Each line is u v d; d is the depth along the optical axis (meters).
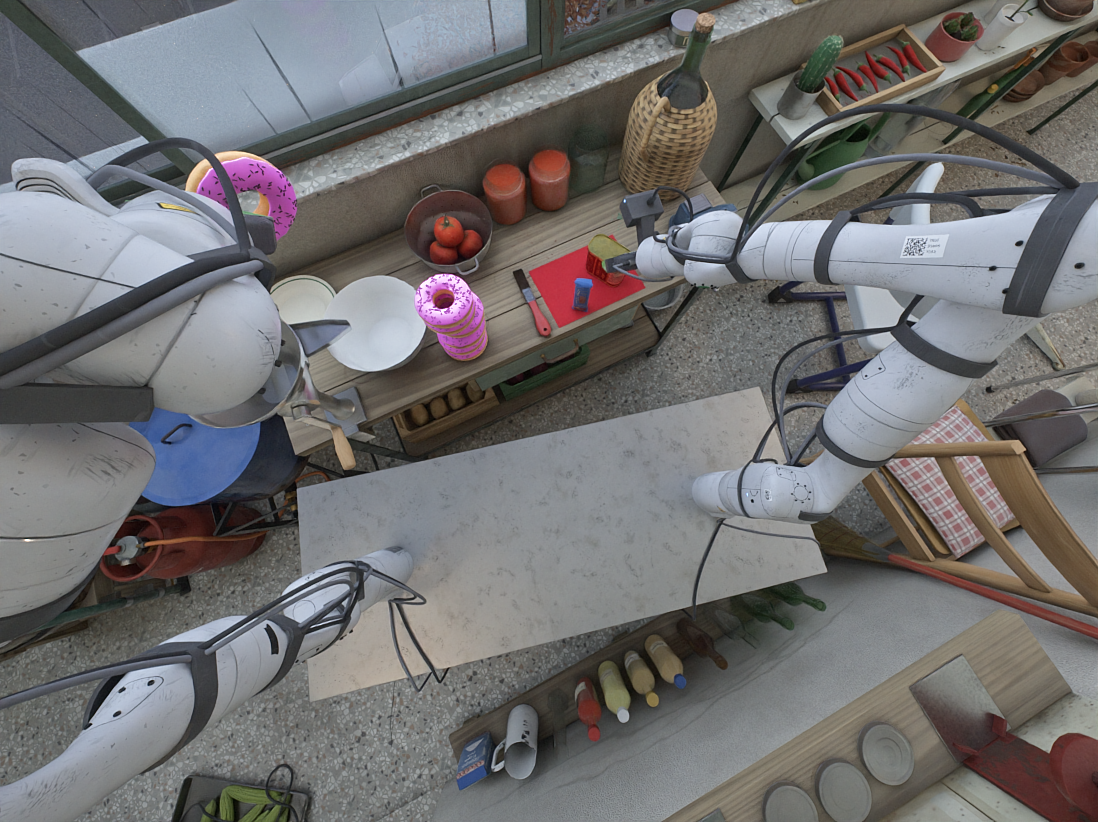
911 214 1.044
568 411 1.673
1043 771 0.586
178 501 0.940
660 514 0.899
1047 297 0.304
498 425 1.658
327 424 0.732
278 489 1.149
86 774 0.249
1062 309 0.306
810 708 0.925
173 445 0.941
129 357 0.151
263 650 0.409
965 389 0.411
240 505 1.574
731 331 1.767
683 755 0.971
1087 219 0.278
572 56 0.832
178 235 0.211
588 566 0.871
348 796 1.338
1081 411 1.097
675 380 1.709
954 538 1.124
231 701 0.369
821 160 1.414
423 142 0.789
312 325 0.763
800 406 0.630
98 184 0.255
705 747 0.963
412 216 0.886
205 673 0.340
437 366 0.881
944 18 1.084
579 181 1.006
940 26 1.075
